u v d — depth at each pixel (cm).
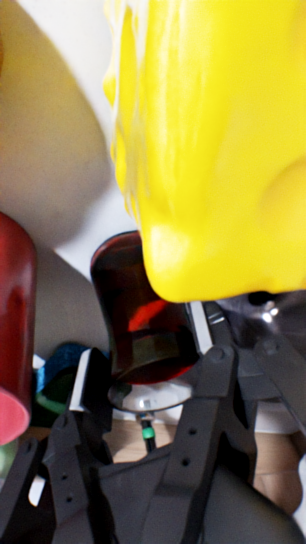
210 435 9.2
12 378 12.4
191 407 10.3
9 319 13.8
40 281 21.7
